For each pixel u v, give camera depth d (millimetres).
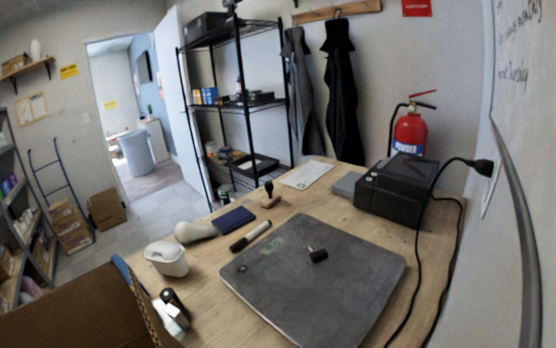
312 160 940
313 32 1037
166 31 1823
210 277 440
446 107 733
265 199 672
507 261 117
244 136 1851
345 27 848
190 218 2173
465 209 529
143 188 2894
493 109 303
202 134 2460
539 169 83
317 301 341
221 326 334
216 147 1859
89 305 140
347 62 893
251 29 1329
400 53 785
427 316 292
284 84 1286
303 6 1002
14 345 65
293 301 347
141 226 2077
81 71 1665
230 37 1438
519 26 111
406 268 401
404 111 879
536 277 52
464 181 769
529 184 97
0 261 621
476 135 673
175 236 517
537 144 91
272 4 1128
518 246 105
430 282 354
